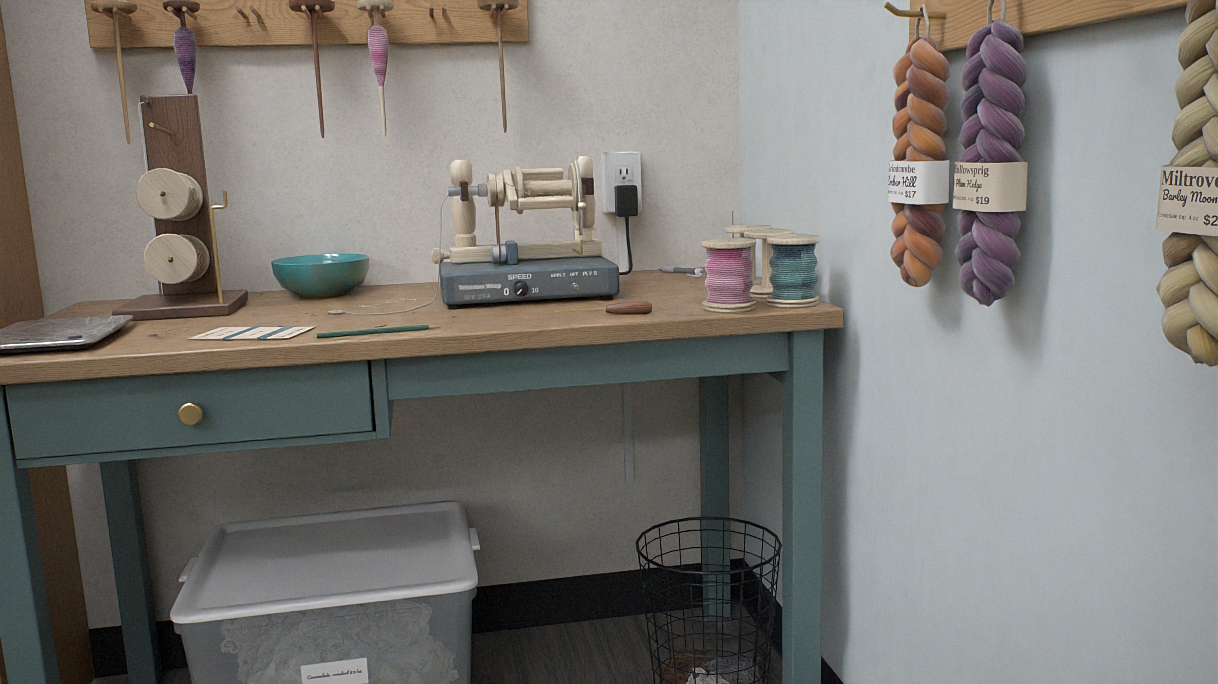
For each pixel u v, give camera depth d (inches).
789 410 62.43
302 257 75.42
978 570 49.22
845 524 65.04
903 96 48.23
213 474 78.22
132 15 70.66
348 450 79.81
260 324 61.22
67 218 72.99
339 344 54.90
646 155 79.90
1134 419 37.53
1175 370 35.29
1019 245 44.01
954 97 48.47
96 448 54.77
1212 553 34.17
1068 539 41.98
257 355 54.21
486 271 64.29
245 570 66.84
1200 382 34.18
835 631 67.95
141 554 75.95
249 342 55.39
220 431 55.81
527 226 79.19
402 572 65.69
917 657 56.28
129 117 72.53
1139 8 34.84
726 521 83.92
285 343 54.74
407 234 77.61
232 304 65.83
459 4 74.51
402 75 75.43
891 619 59.25
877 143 56.88
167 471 77.54
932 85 46.42
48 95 71.31
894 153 49.35
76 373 52.69
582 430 83.07
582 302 65.63
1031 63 42.28
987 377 47.26
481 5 72.48
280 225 75.78
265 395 55.91
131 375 53.24
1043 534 43.70
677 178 80.69
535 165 78.44
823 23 63.15
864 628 63.18
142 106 66.98
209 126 73.62
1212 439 33.82
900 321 55.57
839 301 63.60
